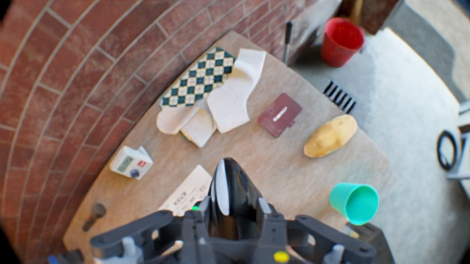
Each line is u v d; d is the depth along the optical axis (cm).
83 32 19.8
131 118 44.6
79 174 38.3
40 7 10.6
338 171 34.9
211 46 49.9
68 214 41.2
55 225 36.5
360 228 37.4
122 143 45.7
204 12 38.0
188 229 7.1
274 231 7.6
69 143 30.3
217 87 44.2
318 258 7.1
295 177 36.3
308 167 36.3
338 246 6.0
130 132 46.1
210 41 47.9
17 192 18.8
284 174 36.8
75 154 33.6
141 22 28.0
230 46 47.1
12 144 15.5
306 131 38.3
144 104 45.4
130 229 6.7
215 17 41.9
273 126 38.2
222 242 7.2
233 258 5.9
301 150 37.5
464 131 76.3
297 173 36.4
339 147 32.8
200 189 38.9
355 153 35.0
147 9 26.8
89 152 37.8
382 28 116.4
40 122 20.7
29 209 23.6
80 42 20.4
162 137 43.8
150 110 46.5
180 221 9.6
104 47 25.3
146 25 29.4
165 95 46.4
